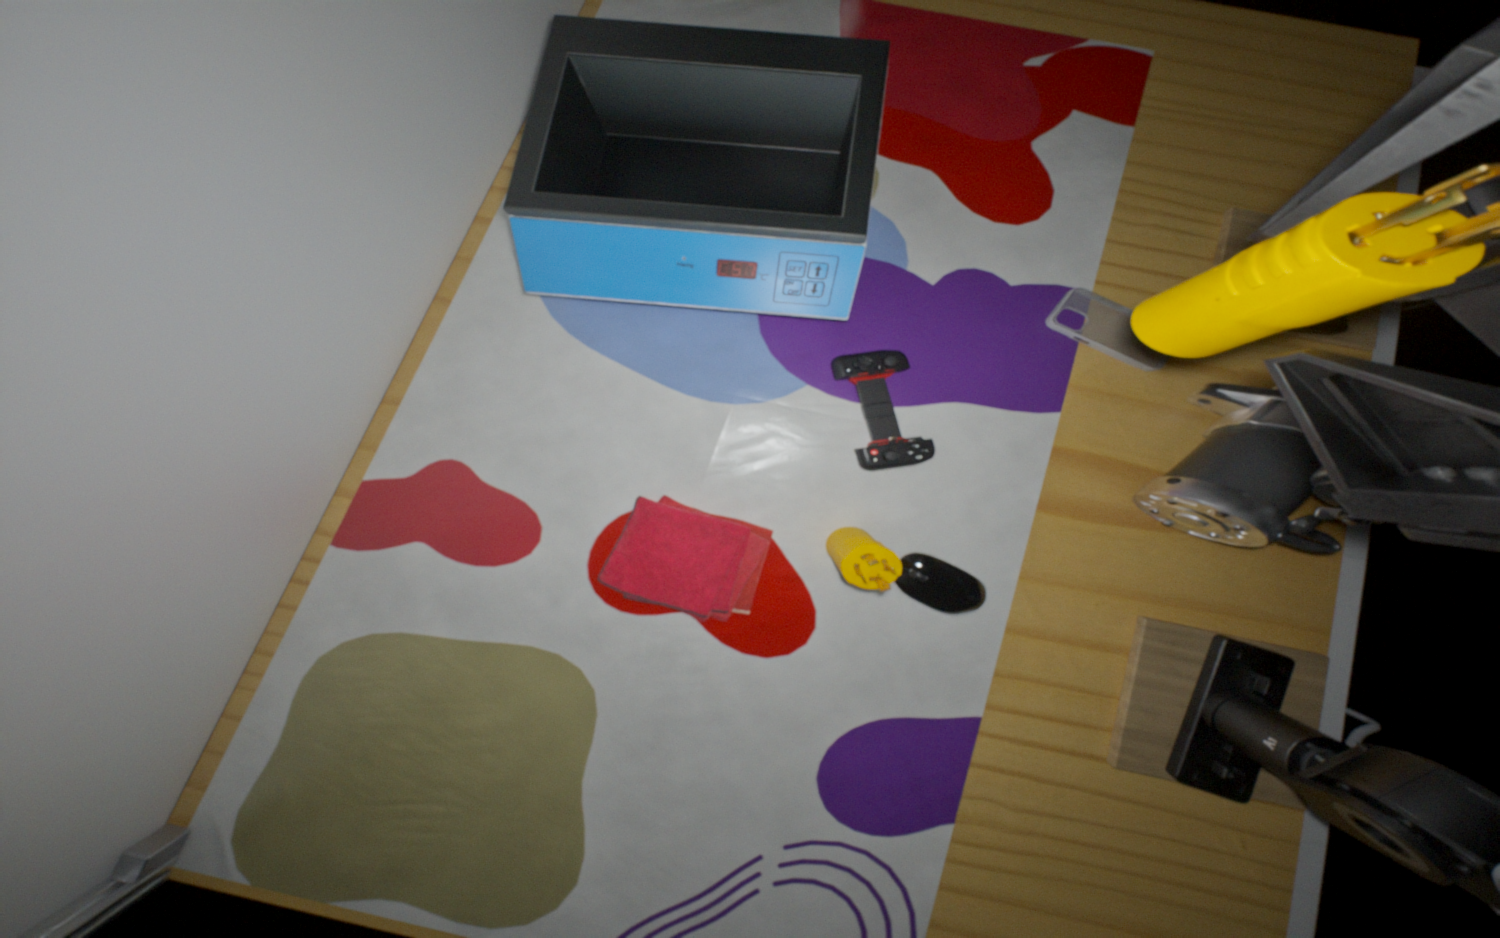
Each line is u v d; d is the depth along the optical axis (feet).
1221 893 1.163
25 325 0.688
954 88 1.538
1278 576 1.290
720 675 1.236
